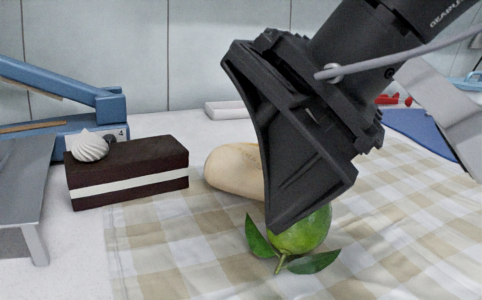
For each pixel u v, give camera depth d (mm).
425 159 392
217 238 249
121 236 248
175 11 491
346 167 151
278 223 201
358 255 222
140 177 291
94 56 479
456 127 126
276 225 203
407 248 221
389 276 195
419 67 138
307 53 166
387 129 514
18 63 313
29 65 328
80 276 203
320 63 162
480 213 263
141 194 298
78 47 464
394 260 210
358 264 212
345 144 221
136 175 288
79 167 268
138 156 290
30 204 206
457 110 130
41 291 184
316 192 176
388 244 229
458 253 211
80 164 273
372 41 138
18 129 349
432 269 196
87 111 514
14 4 393
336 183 166
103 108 355
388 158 393
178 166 304
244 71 163
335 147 159
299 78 183
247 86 175
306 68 158
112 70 500
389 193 307
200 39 527
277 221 201
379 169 362
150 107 550
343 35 148
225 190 305
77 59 471
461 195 296
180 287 200
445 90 132
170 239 247
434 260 204
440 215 261
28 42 429
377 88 155
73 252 226
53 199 292
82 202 274
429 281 185
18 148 296
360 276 200
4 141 314
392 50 136
